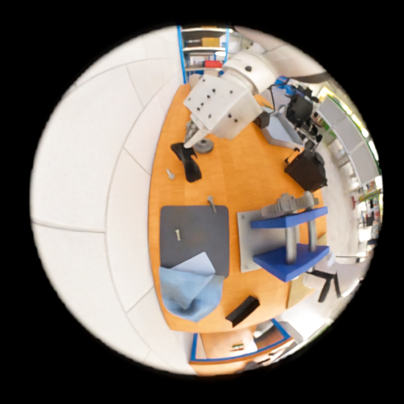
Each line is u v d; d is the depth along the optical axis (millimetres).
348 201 1137
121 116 145
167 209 292
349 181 1352
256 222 233
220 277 239
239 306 207
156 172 328
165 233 274
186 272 234
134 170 244
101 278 82
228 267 249
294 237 142
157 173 327
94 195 112
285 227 129
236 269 249
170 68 311
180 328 174
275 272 135
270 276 236
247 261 244
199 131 174
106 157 135
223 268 248
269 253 228
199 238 271
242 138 368
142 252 243
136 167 253
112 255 132
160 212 290
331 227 1014
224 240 269
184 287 219
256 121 205
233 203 299
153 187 314
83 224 82
